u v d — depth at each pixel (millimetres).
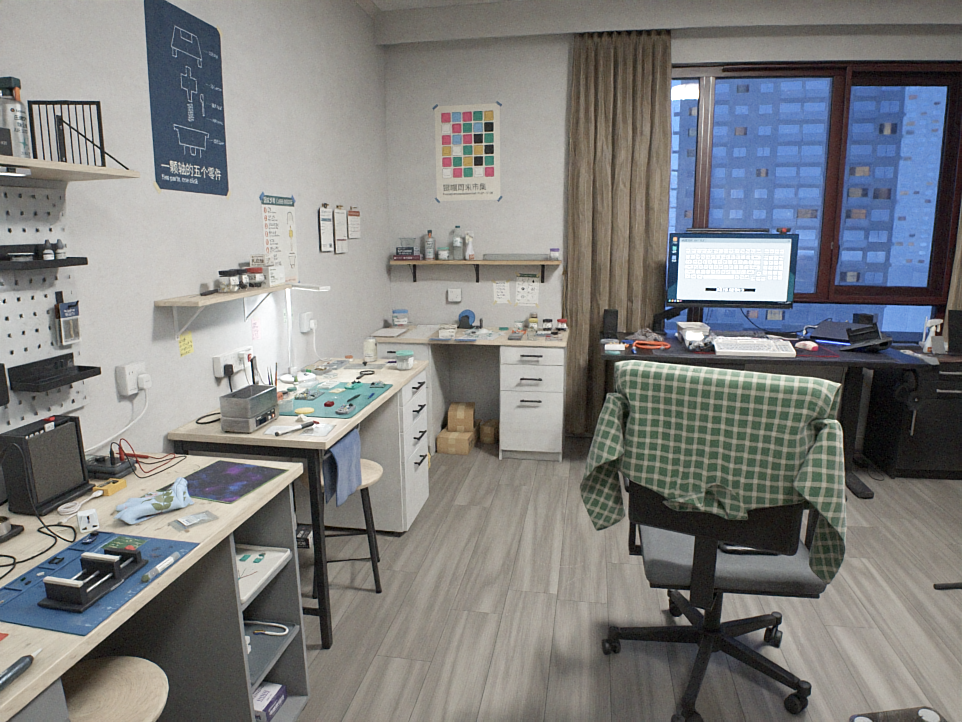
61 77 1536
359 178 3642
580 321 4027
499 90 3905
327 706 1814
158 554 1176
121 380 1784
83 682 1259
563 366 3650
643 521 1703
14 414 1424
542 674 1951
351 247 3560
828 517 1345
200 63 2108
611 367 4051
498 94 3911
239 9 2326
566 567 2592
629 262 3921
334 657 2035
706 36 3633
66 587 988
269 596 1744
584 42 3700
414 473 2951
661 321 3852
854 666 1938
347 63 3393
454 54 3907
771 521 1523
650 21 3503
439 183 4090
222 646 1446
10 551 1180
